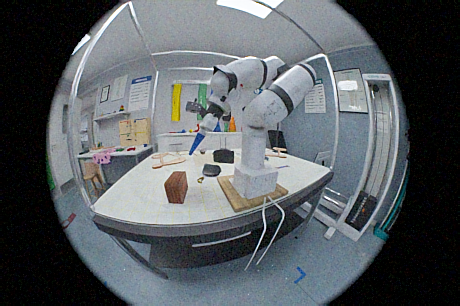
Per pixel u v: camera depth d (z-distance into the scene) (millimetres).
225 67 217
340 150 897
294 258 419
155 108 1311
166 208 234
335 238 392
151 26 402
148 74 1115
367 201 250
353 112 609
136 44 583
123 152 727
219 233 191
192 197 304
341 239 330
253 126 304
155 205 235
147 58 1003
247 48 1202
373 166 287
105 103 880
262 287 242
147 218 179
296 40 719
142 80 1103
